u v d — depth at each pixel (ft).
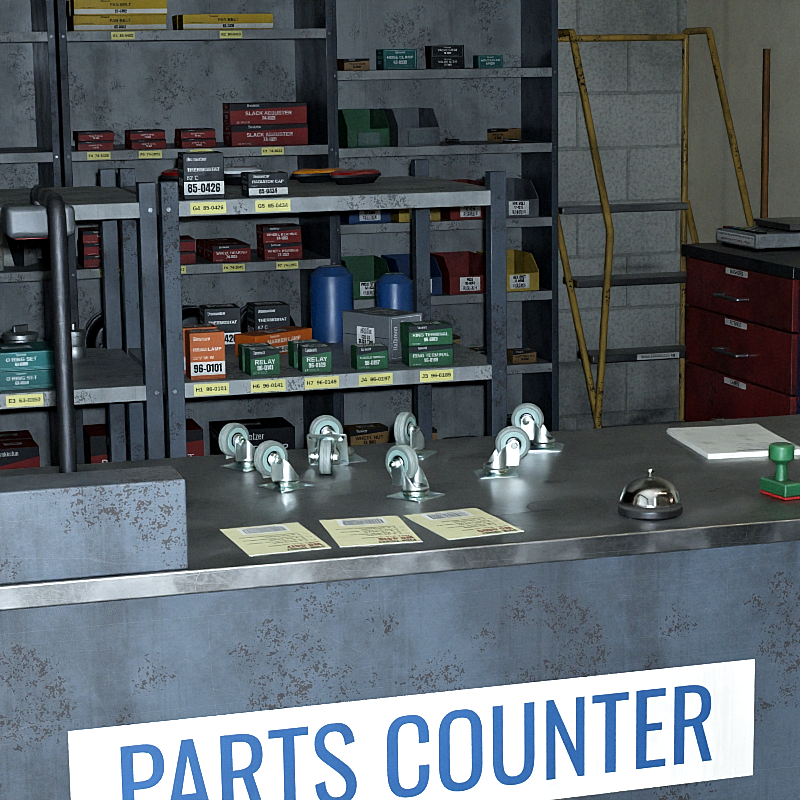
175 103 22.944
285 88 23.269
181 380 13.853
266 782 8.183
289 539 8.345
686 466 9.710
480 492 9.203
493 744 8.439
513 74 22.928
